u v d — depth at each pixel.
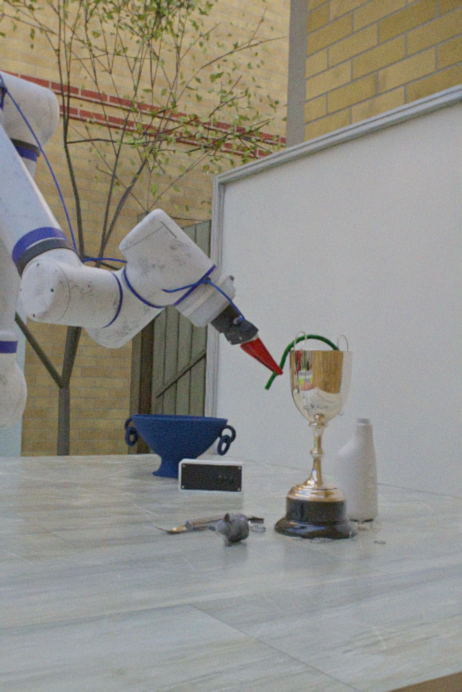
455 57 1.998
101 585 0.964
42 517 1.409
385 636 0.802
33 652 0.719
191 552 1.169
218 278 1.302
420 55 2.103
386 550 1.228
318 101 2.468
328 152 2.324
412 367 1.996
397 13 2.186
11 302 1.648
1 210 1.319
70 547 1.171
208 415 2.759
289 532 1.316
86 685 0.646
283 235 2.492
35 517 1.406
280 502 1.691
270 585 0.993
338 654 0.744
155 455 2.628
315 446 1.371
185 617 0.846
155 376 3.411
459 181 1.896
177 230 1.294
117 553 1.144
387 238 2.097
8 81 1.569
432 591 0.986
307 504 1.322
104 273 1.300
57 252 1.262
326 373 1.327
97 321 1.293
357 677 0.685
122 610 0.863
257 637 0.787
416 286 1.999
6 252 1.616
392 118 2.060
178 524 1.392
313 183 2.377
